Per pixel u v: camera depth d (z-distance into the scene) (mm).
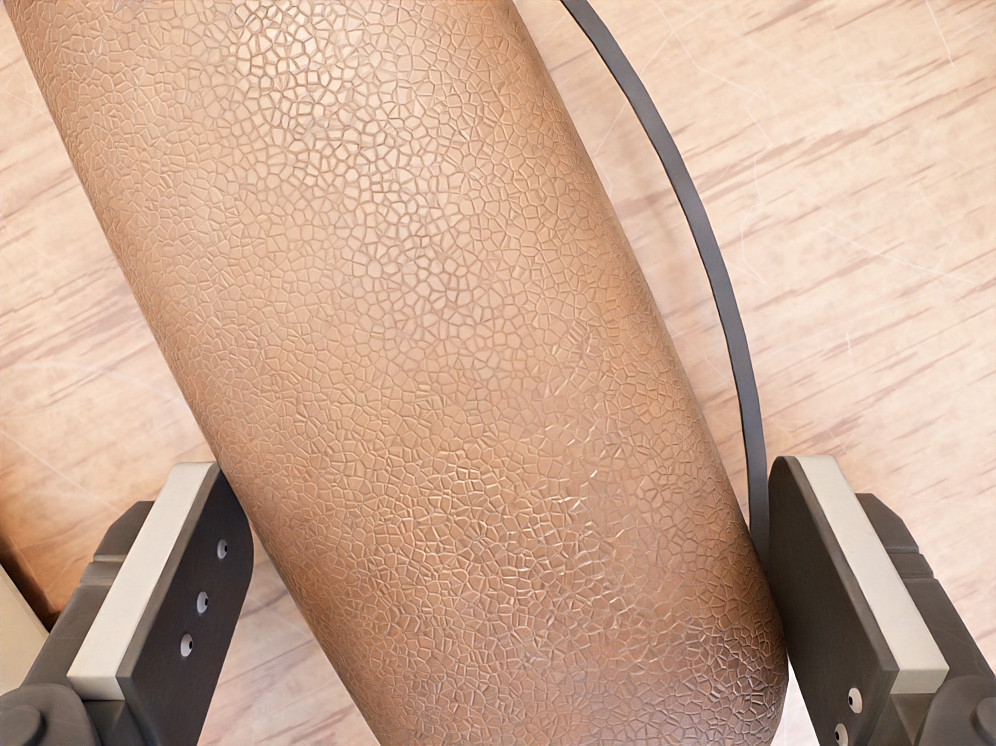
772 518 114
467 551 94
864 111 129
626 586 94
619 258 96
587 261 93
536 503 93
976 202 131
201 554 101
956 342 133
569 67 129
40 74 98
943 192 130
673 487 95
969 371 133
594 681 96
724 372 133
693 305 132
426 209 89
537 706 97
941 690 77
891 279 132
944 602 93
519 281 90
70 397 134
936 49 128
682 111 129
